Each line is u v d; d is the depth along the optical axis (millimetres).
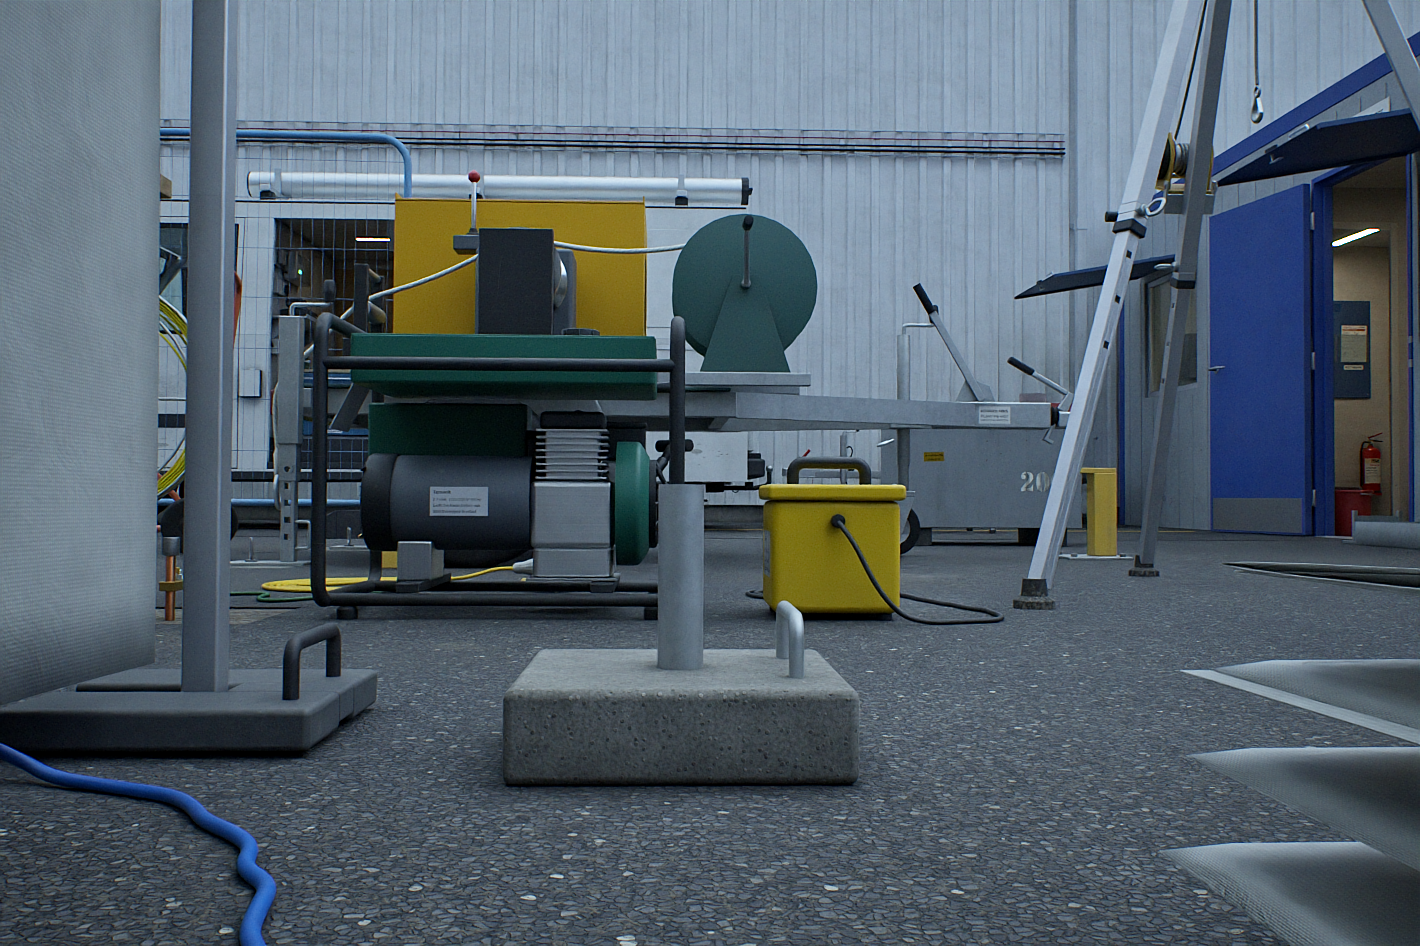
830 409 4248
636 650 1184
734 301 3976
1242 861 565
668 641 1057
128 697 1093
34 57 901
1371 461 10531
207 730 1031
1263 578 3474
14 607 881
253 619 2228
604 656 1138
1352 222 8703
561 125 10695
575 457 2289
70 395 960
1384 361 10725
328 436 7971
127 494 1047
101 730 1028
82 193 974
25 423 896
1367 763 560
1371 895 515
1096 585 3157
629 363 2179
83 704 1056
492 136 10691
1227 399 8209
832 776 945
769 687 958
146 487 1079
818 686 964
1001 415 4524
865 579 2214
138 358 1066
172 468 4729
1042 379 4570
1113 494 4543
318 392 2156
